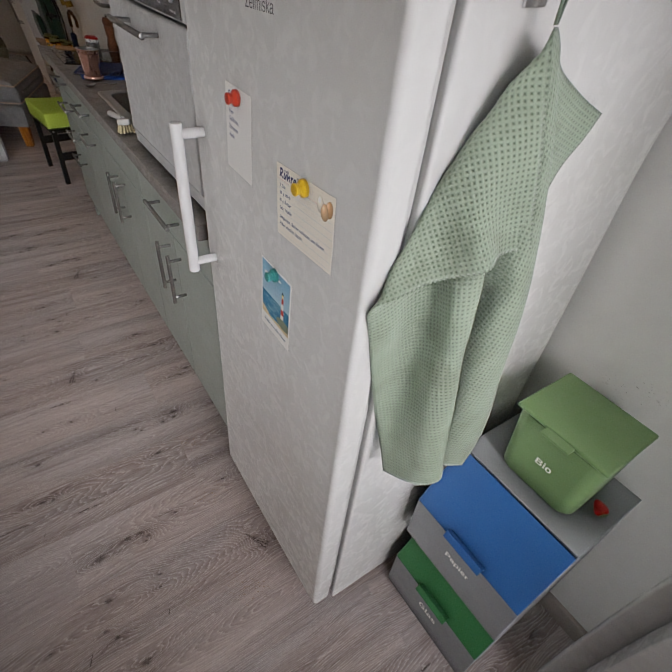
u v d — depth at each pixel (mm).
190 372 1911
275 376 910
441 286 582
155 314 2187
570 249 792
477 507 969
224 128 744
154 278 1799
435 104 451
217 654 1163
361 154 473
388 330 608
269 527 1429
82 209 2944
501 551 922
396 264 537
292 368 820
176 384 1853
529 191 492
